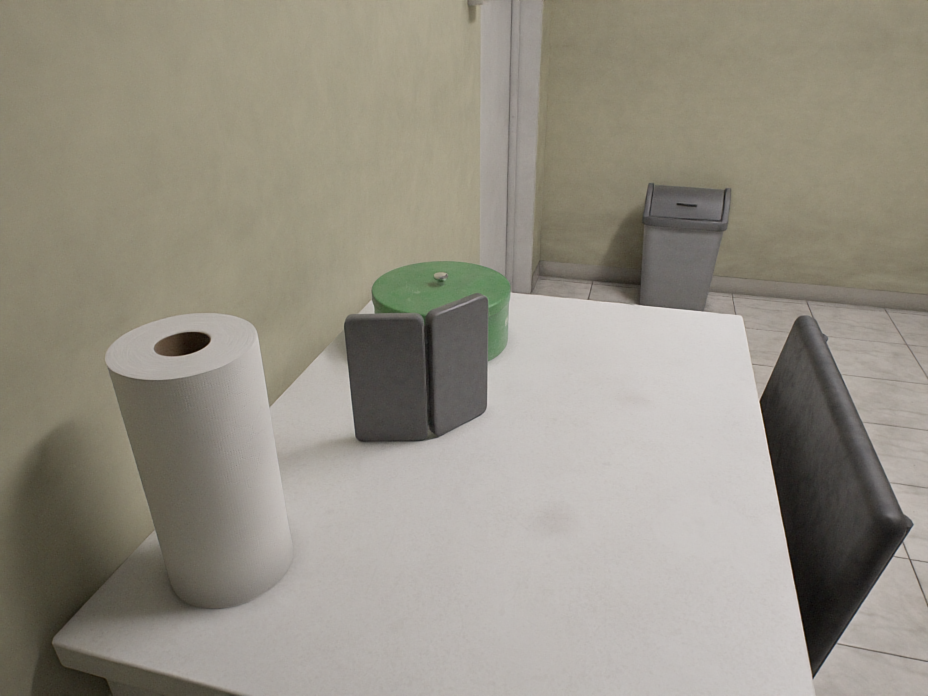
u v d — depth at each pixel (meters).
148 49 0.619
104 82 0.575
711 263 2.694
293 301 0.940
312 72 0.914
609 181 2.916
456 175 1.649
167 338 0.541
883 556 0.583
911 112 2.508
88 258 0.581
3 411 0.519
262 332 0.871
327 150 0.984
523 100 2.637
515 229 2.887
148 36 0.617
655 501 0.707
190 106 0.685
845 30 2.447
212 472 0.527
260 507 0.571
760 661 0.540
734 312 2.825
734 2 2.498
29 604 0.564
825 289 2.878
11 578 0.543
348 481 0.741
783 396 0.884
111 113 0.586
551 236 3.097
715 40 2.571
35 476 0.555
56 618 0.594
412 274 1.025
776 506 0.698
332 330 1.073
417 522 0.684
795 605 0.588
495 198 2.610
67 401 0.578
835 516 0.648
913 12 2.370
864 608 1.495
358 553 0.647
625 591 0.604
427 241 1.490
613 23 2.636
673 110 2.721
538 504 0.705
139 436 0.514
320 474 0.752
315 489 0.730
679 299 2.803
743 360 0.965
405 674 0.534
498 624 0.574
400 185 1.288
